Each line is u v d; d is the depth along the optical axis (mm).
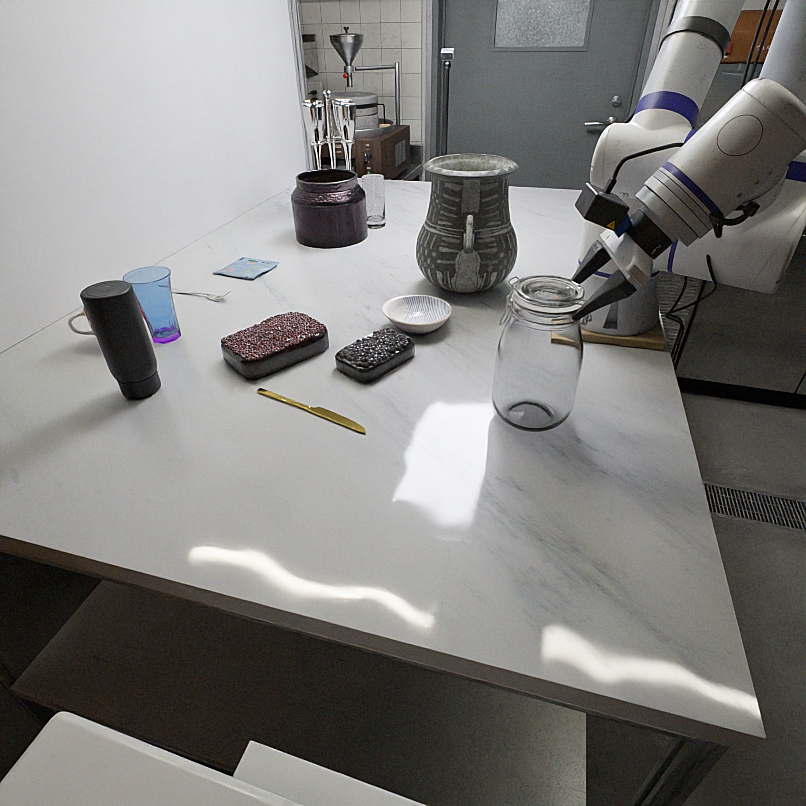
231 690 1138
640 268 637
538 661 537
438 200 1139
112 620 1277
